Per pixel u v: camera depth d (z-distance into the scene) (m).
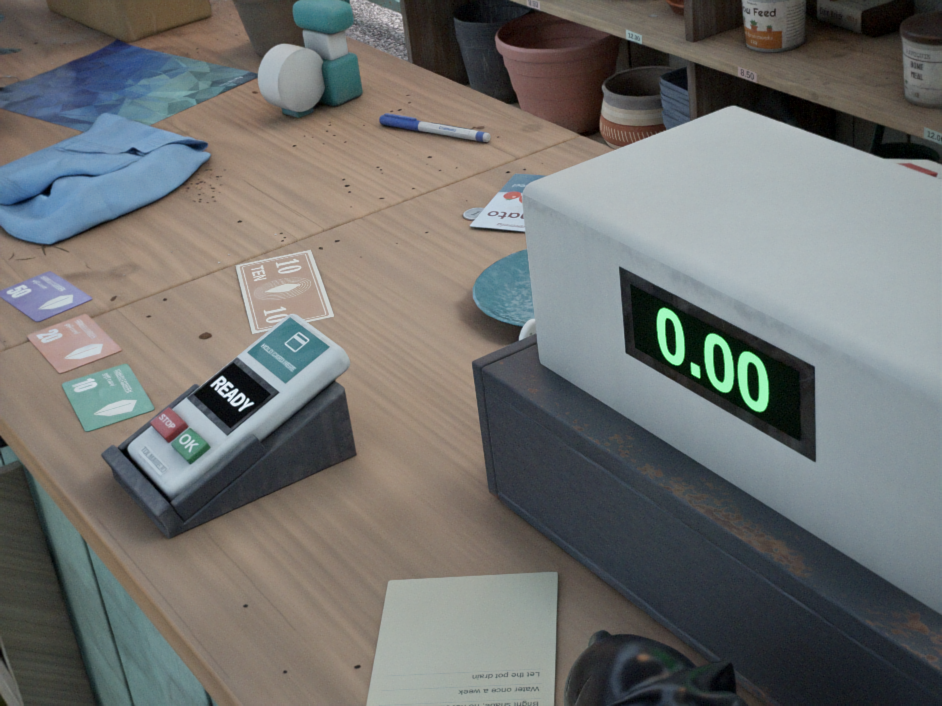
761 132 0.944
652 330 0.851
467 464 1.076
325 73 1.693
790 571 0.772
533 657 0.895
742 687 0.856
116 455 1.091
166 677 1.187
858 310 0.745
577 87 3.607
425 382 1.178
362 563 0.992
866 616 0.737
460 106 1.670
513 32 3.766
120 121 1.710
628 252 0.845
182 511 1.036
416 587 0.963
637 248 0.839
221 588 0.987
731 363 0.800
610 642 0.745
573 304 0.914
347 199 1.491
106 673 1.408
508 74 3.893
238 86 1.807
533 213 0.915
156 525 1.055
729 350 0.797
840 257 0.794
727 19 3.026
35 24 2.121
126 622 1.252
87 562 1.289
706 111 3.083
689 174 0.903
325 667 0.910
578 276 0.898
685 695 0.681
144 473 1.098
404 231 1.414
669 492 0.842
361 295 1.315
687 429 0.859
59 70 1.933
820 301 0.757
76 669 1.483
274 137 1.654
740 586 0.814
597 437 0.895
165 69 1.889
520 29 3.780
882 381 0.707
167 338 1.288
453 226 1.412
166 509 1.029
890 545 0.745
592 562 0.949
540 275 0.935
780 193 0.867
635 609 0.923
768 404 0.785
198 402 1.095
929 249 0.790
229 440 1.053
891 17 2.905
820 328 0.738
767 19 2.871
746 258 0.804
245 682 0.907
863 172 0.878
